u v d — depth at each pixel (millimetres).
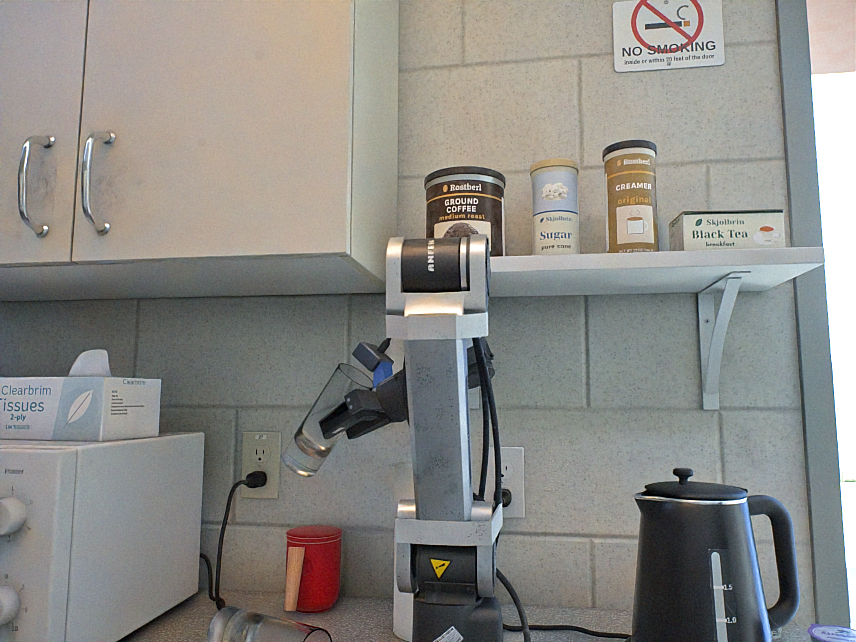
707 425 1020
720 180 1061
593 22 1126
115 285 1055
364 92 916
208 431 1146
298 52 859
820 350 996
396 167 1135
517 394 1071
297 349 1139
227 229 845
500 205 979
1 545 730
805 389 993
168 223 859
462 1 1168
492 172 965
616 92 1105
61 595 732
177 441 984
